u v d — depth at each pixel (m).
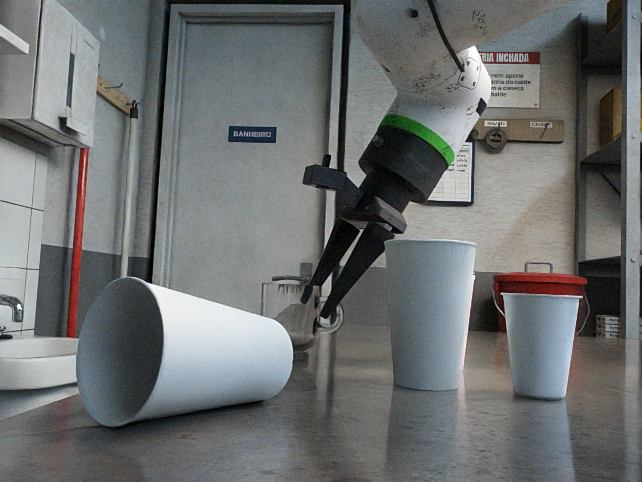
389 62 0.639
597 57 1.912
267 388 0.415
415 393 0.505
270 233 2.113
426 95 0.675
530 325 0.504
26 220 1.422
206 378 0.356
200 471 0.270
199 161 2.157
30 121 1.279
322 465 0.287
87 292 1.761
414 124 0.684
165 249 2.110
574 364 0.790
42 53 1.273
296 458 0.297
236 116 2.159
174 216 2.149
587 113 1.992
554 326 0.498
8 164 1.343
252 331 0.400
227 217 2.131
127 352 0.400
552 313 0.497
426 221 2.009
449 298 0.523
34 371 0.965
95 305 0.376
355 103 2.064
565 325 0.500
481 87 0.697
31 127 1.355
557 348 0.499
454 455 0.316
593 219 1.963
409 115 0.689
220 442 0.321
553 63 2.016
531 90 2.010
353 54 2.079
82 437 0.318
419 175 0.684
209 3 2.191
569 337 0.504
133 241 2.086
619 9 1.854
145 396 0.392
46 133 1.405
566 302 0.499
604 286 1.942
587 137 1.986
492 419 0.413
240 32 2.184
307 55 2.155
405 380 0.533
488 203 1.996
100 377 0.380
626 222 1.564
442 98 0.679
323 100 2.136
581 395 0.535
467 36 0.593
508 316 0.524
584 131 1.980
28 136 1.419
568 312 0.501
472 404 0.466
